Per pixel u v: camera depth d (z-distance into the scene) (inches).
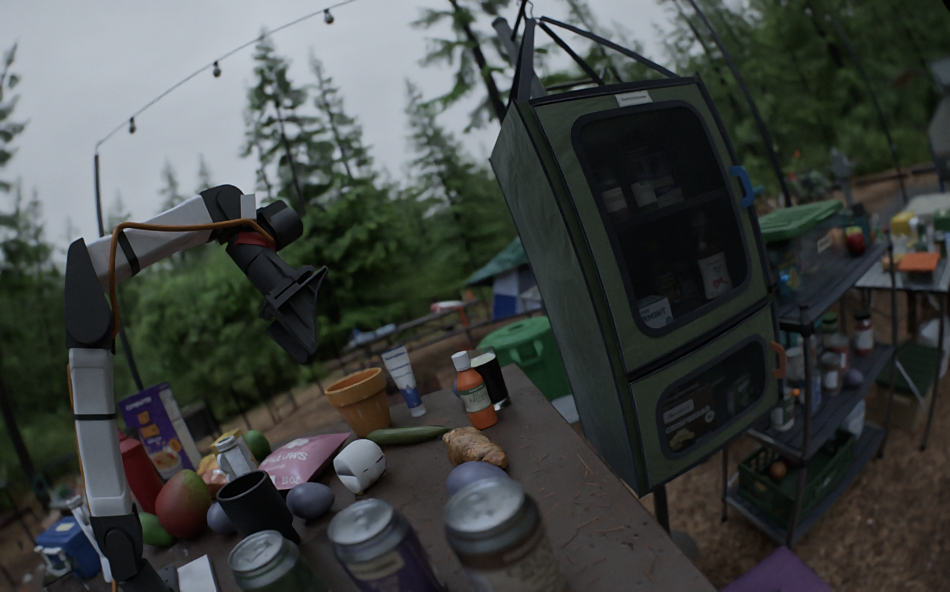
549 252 25.49
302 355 19.52
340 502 18.95
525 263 289.02
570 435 18.43
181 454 28.00
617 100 19.70
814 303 22.20
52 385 268.23
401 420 30.95
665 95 20.00
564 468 15.59
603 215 20.09
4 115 93.40
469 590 9.84
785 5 39.21
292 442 25.05
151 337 290.76
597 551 9.67
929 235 22.10
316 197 483.91
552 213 22.00
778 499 26.76
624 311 20.65
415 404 30.48
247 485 15.94
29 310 286.00
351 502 18.66
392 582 7.86
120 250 11.74
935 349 20.78
